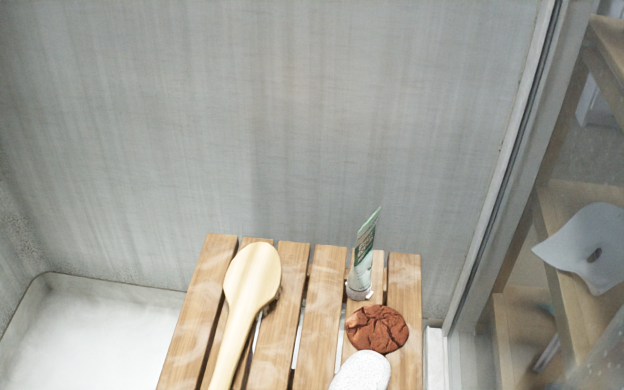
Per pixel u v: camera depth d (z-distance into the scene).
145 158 0.878
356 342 0.643
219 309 0.698
